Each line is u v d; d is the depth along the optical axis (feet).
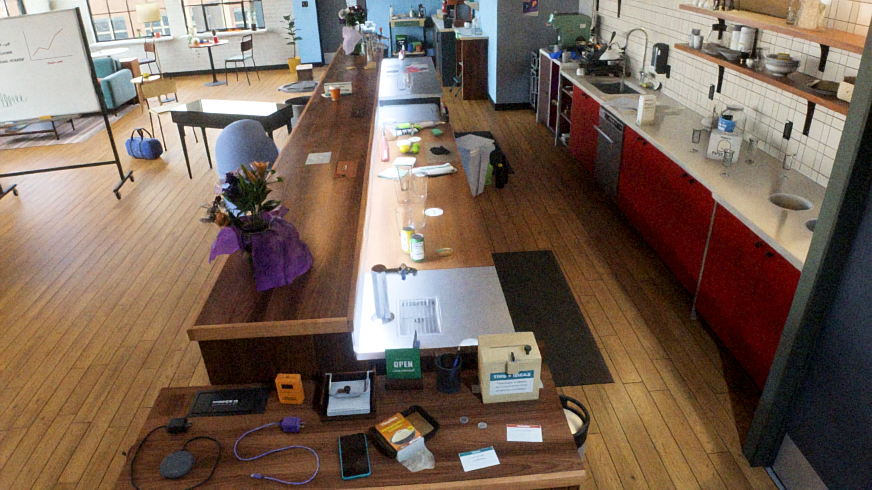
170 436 5.328
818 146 10.301
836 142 9.803
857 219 6.149
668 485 7.964
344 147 10.558
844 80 8.638
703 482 7.971
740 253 9.527
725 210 9.923
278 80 33.966
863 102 5.650
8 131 24.739
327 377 5.867
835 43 8.365
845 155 5.987
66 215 17.191
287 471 4.952
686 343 10.809
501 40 24.579
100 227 16.297
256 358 5.895
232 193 5.682
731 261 9.828
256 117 17.183
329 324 5.706
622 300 12.183
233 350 5.826
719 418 9.056
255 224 6.473
